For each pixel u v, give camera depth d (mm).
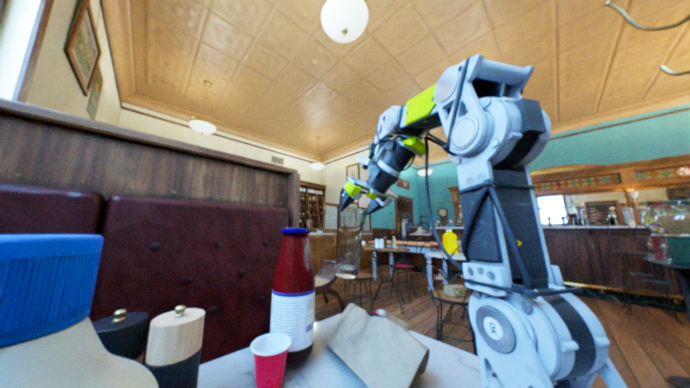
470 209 226
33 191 437
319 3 2574
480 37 3007
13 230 414
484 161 216
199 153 686
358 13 1753
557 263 3391
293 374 311
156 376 204
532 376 157
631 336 1943
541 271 198
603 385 1312
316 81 3930
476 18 2739
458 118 238
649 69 3563
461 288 1632
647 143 4446
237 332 669
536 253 202
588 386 179
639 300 2798
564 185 5247
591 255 3138
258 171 841
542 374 153
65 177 504
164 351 208
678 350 1716
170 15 2731
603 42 3067
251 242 731
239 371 317
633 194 4307
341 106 4678
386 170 439
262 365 273
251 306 707
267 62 3478
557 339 155
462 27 2860
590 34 2937
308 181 7375
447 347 388
